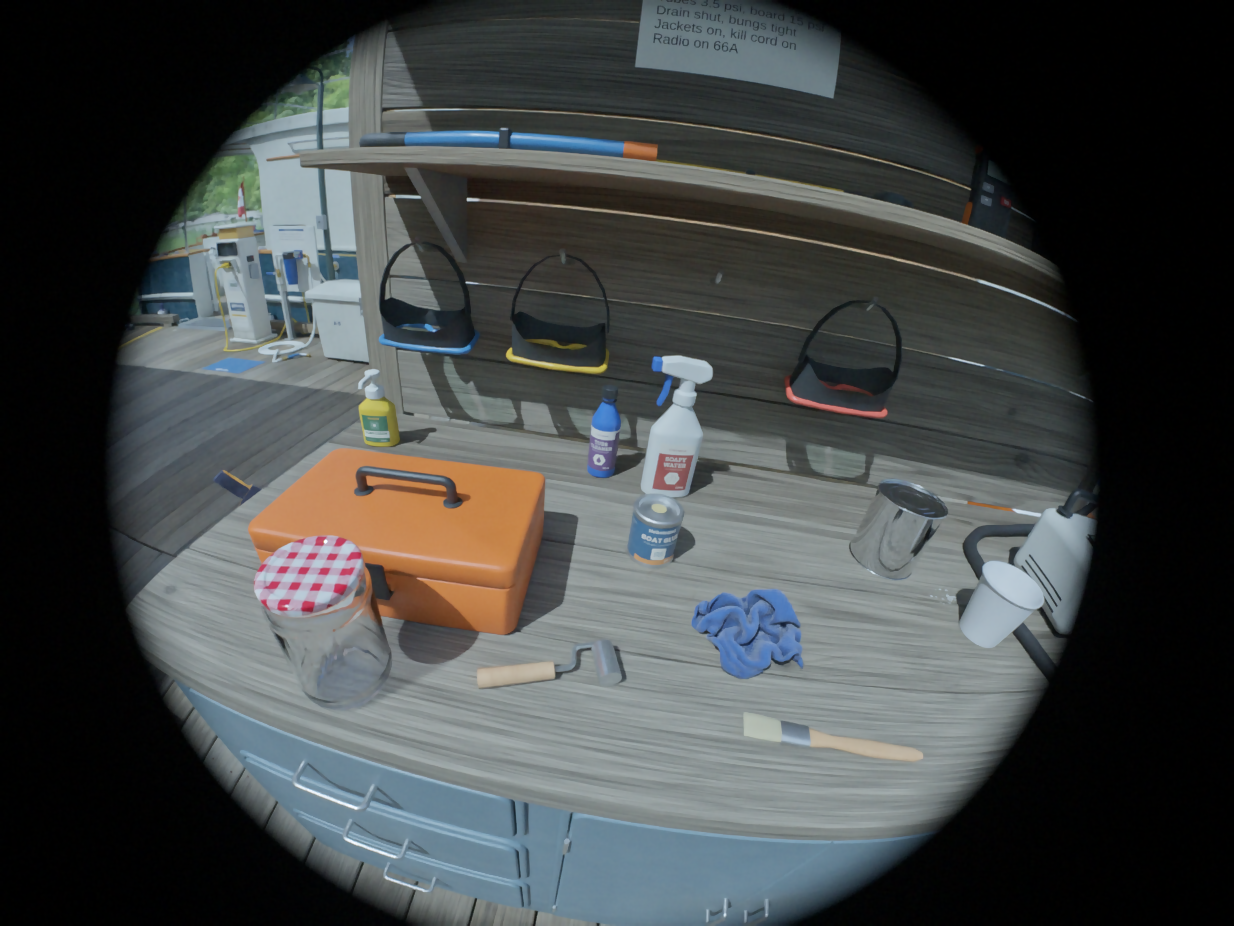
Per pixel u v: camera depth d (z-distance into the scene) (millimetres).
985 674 465
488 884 644
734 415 824
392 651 434
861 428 800
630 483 770
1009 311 652
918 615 551
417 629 462
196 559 494
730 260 692
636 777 355
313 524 437
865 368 745
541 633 480
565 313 772
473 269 753
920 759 368
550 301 765
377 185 697
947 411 758
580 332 753
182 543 1636
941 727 405
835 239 651
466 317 722
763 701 429
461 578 425
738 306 726
